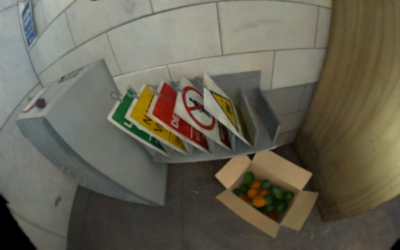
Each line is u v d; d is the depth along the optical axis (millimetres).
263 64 539
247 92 611
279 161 624
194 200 714
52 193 272
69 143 229
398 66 132
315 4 388
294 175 551
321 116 592
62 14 286
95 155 325
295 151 885
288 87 624
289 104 692
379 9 148
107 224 461
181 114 360
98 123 384
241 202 517
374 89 251
